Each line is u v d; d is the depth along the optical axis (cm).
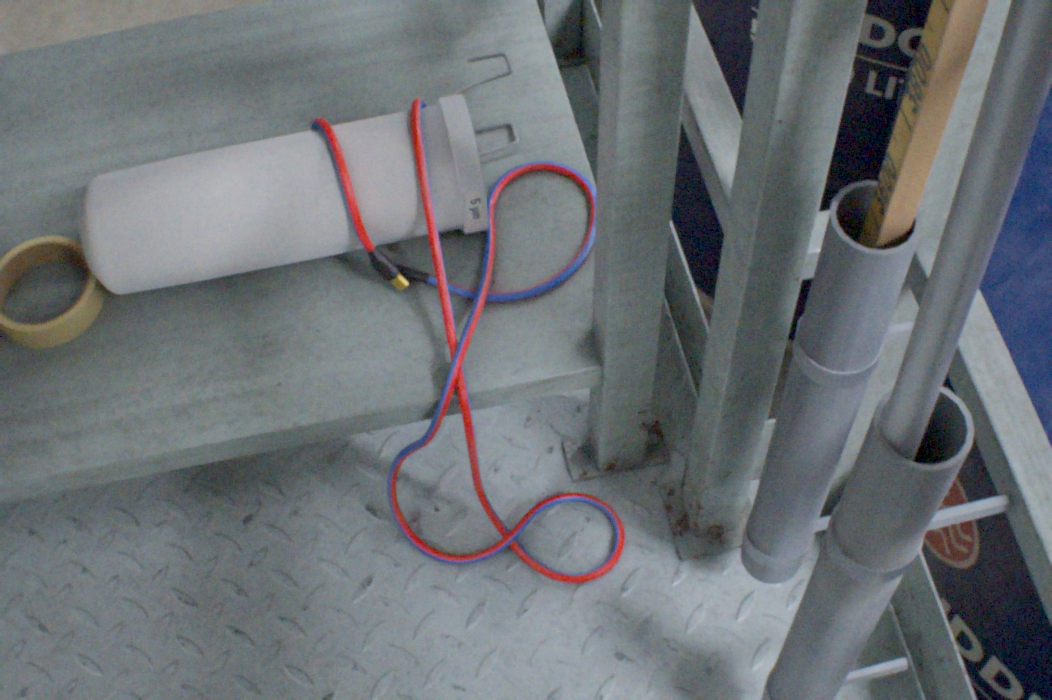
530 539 112.6
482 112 115.2
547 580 110.6
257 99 116.6
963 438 63.7
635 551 111.9
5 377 101.7
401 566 111.5
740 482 104.9
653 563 111.3
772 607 109.0
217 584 110.7
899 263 69.6
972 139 45.9
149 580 110.9
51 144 114.4
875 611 76.9
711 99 88.3
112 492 115.3
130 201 99.0
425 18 121.5
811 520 95.2
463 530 113.1
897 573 71.8
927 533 238.6
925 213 79.8
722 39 360.7
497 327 103.5
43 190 111.6
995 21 66.8
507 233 108.3
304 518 113.9
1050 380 202.9
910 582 103.1
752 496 114.4
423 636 108.2
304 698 105.4
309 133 102.5
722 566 111.0
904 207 67.9
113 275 100.0
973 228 48.5
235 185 99.6
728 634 107.8
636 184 83.8
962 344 77.9
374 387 100.9
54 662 106.9
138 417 99.7
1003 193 46.7
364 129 101.9
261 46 120.0
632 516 113.6
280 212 99.9
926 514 66.2
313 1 123.0
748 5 343.7
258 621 108.9
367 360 102.1
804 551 100.0
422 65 118.3
